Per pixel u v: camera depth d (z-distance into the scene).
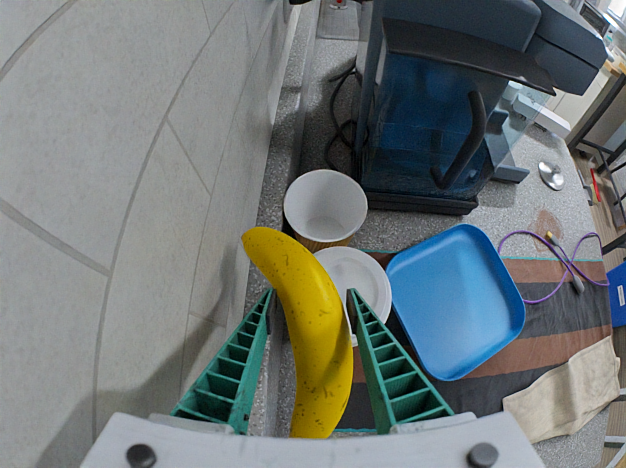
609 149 1.455
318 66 0.558
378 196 0.387
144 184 0.111
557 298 0.363
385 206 0.409
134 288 0.107
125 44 0.078
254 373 0.107
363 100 0.329
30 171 0.051
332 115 0.484
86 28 0.056
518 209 0.425
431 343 0.349
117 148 0.090
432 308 0.366
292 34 0.452
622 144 1.237
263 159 0.336
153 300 0.122
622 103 1.011
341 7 0.666
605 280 0.363
